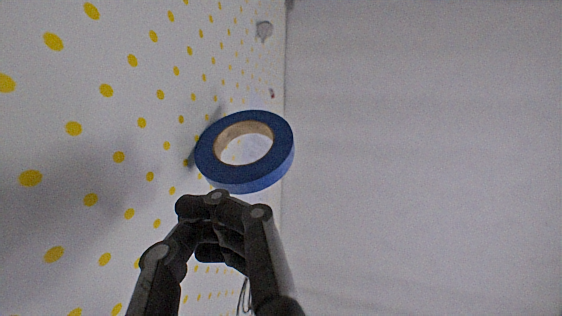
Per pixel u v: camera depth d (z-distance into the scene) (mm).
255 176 221
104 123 155
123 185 174
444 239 770
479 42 605
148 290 99
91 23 142
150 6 186
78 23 135
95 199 153
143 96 186
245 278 496
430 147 706
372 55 674
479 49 607
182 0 224
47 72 122
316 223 880
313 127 776
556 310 736
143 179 193
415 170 731
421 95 676
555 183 646
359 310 939
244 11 378
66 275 139
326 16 687
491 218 710
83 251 148
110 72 157
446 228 754
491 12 587
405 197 765
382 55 667
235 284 442
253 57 439
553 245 688
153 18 190
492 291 773
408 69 661
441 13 614
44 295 129
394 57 661
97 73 148
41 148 122
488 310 799
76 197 141
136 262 193
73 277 143
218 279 361
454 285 801
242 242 125
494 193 697
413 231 789
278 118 278
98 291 161
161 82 205
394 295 879
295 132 802
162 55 203
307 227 898
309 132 789
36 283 124
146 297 96
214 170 234
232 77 352
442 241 774
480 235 734
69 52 131
